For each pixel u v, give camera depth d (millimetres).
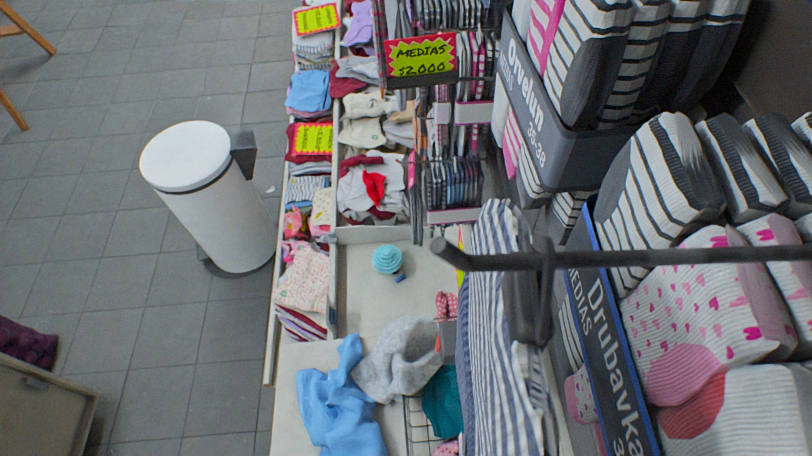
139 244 2364
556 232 437
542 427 147
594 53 268
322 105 2066
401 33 897
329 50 2157
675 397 206
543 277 141
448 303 1434
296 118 2127
